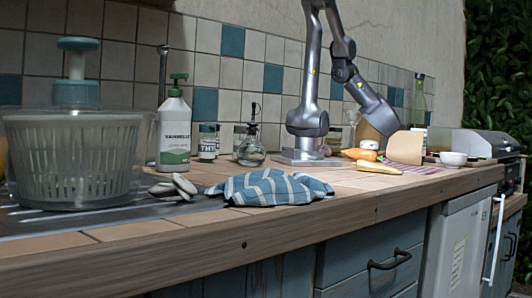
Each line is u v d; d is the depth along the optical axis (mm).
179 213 591
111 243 446
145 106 1178
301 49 1639
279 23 1579
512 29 2861
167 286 491
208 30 1307
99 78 1070
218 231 540
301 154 1245
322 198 764
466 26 3106
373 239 927
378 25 2106
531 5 2750
